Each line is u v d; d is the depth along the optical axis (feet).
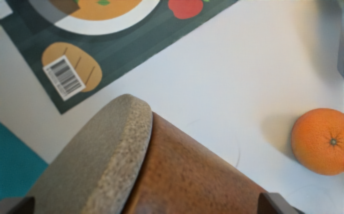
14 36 1.086
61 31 1.093
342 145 0.930
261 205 0.386
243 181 0.460
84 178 0.333
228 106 1.082
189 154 0.397
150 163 0.341
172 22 1.109
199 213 0.353
